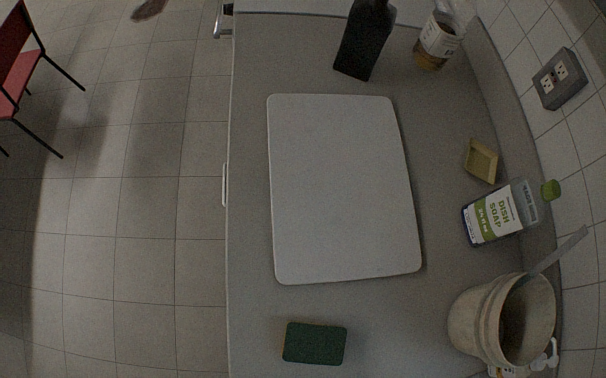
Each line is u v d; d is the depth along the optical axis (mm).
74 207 1396
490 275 536
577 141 411
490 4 607
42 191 1401
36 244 1304
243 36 676
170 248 1385
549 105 450
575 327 366
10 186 1384
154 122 1591
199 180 1506
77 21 1834
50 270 1272
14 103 1016
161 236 1399
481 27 650
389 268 517
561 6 373
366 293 511
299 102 611
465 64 722
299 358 438
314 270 506
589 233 376
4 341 1078
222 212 1465
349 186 561
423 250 544
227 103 1662
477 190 597
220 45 1801
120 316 1251
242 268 509
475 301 439
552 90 431
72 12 1870
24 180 1407
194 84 1689
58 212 1377
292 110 603
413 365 471
